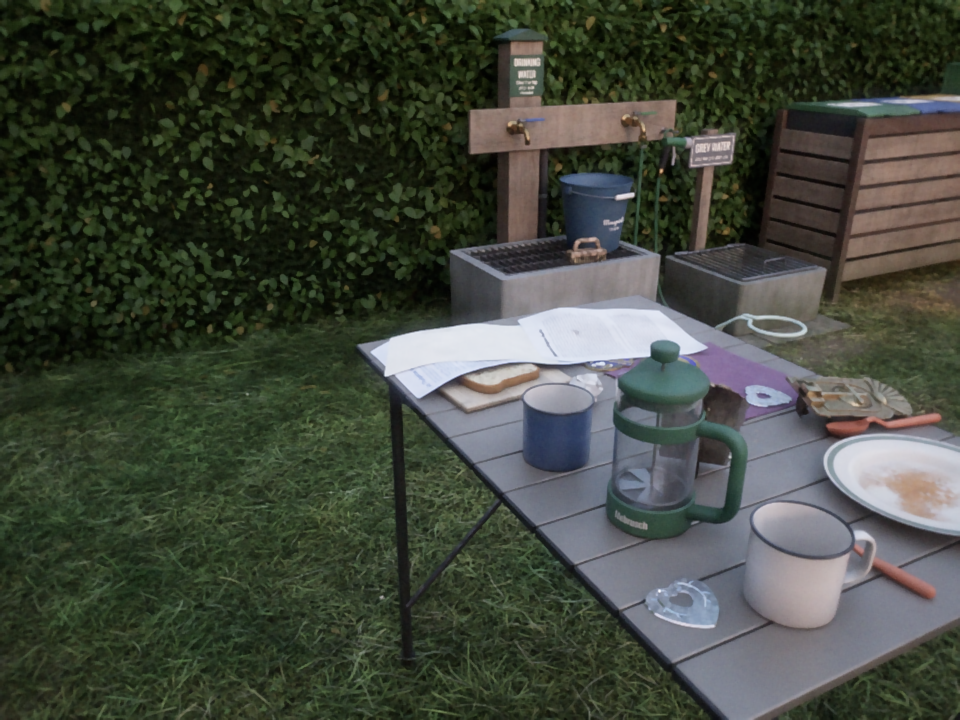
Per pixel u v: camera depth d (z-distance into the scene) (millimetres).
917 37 4356
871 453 964
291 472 2297
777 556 683
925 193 3735
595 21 3311
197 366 2996
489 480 936
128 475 2213
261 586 1822
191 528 2012
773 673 653
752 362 1260
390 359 1258
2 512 2111
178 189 2864
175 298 3012
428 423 1082
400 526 1453
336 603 1750
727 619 713
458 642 1646
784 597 692
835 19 3973
